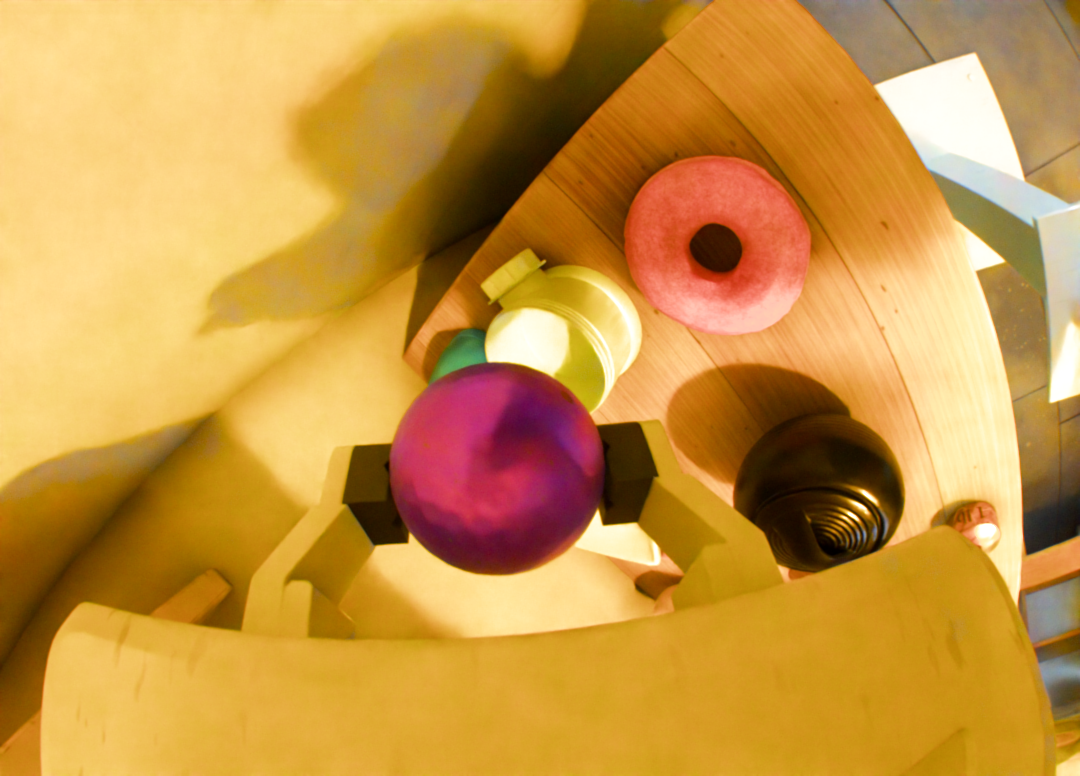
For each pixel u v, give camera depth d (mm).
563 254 270
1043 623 613
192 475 282
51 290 79
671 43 148
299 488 336
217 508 288
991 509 189
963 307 148
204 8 52
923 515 238
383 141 207
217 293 194
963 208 404
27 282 65
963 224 437
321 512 75
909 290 165
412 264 471
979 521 189
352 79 139
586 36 237
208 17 57
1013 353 611
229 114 102
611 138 201
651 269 211
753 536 69
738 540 68
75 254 81
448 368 342
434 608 368
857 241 168
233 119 106
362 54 127
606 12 213
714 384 278
